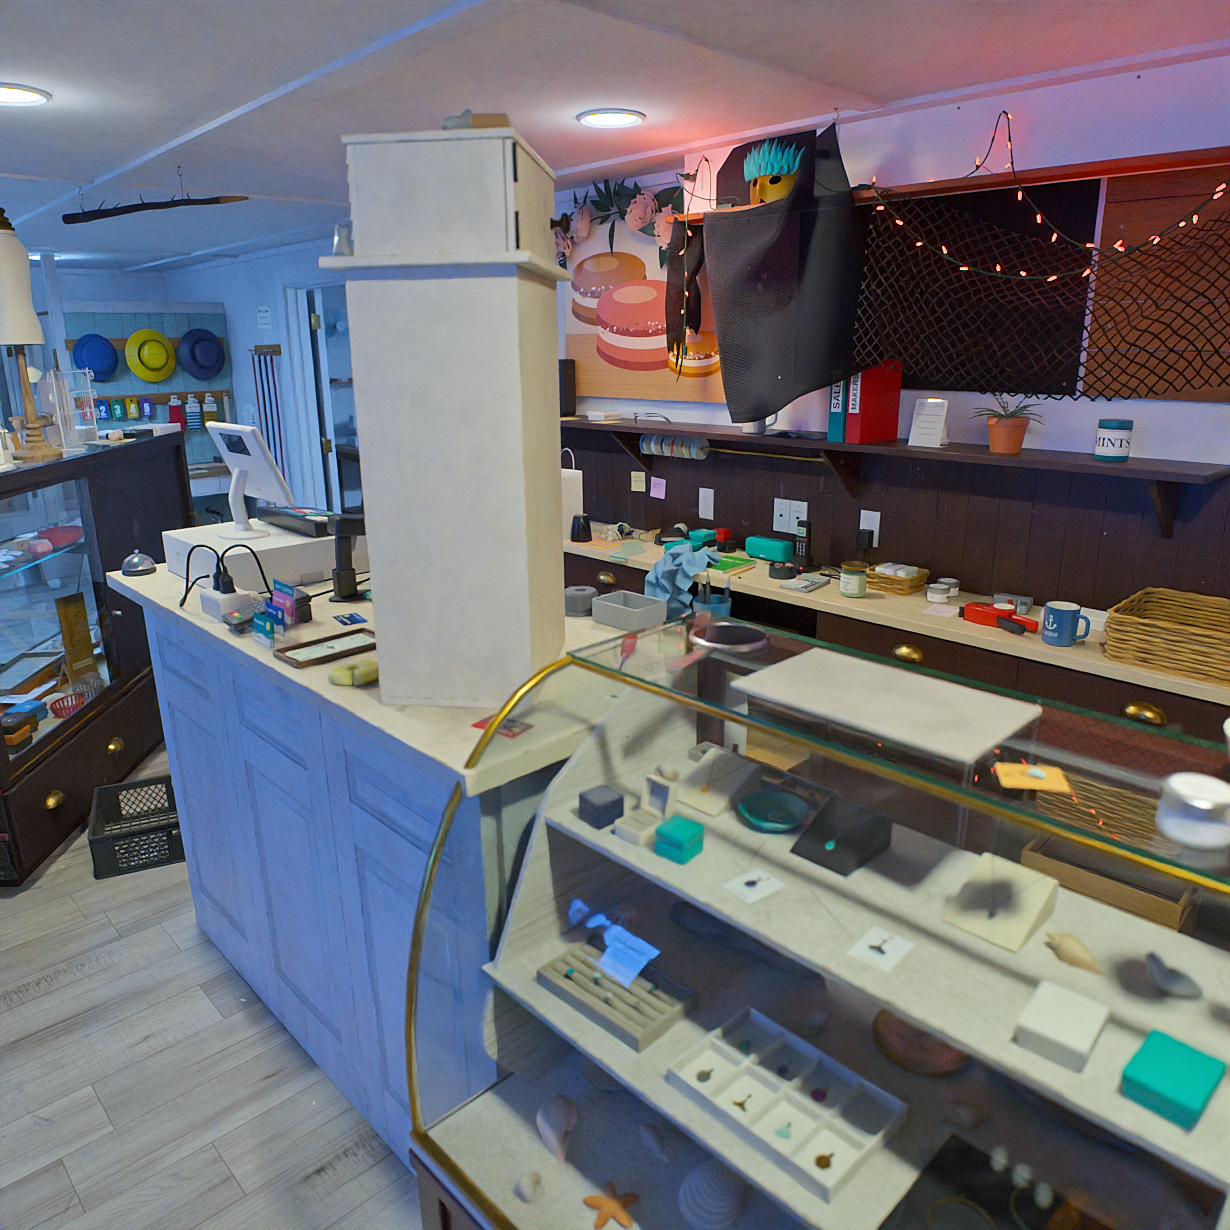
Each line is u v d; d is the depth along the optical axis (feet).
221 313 20.440
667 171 10.591
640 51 6.203
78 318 18.475
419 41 5.760
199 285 21.229
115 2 5.079
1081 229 7.589
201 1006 7.631
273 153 9.271
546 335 4.888
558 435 5.349
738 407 9.235
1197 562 7.509
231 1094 6.710
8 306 9.630
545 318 4.847
